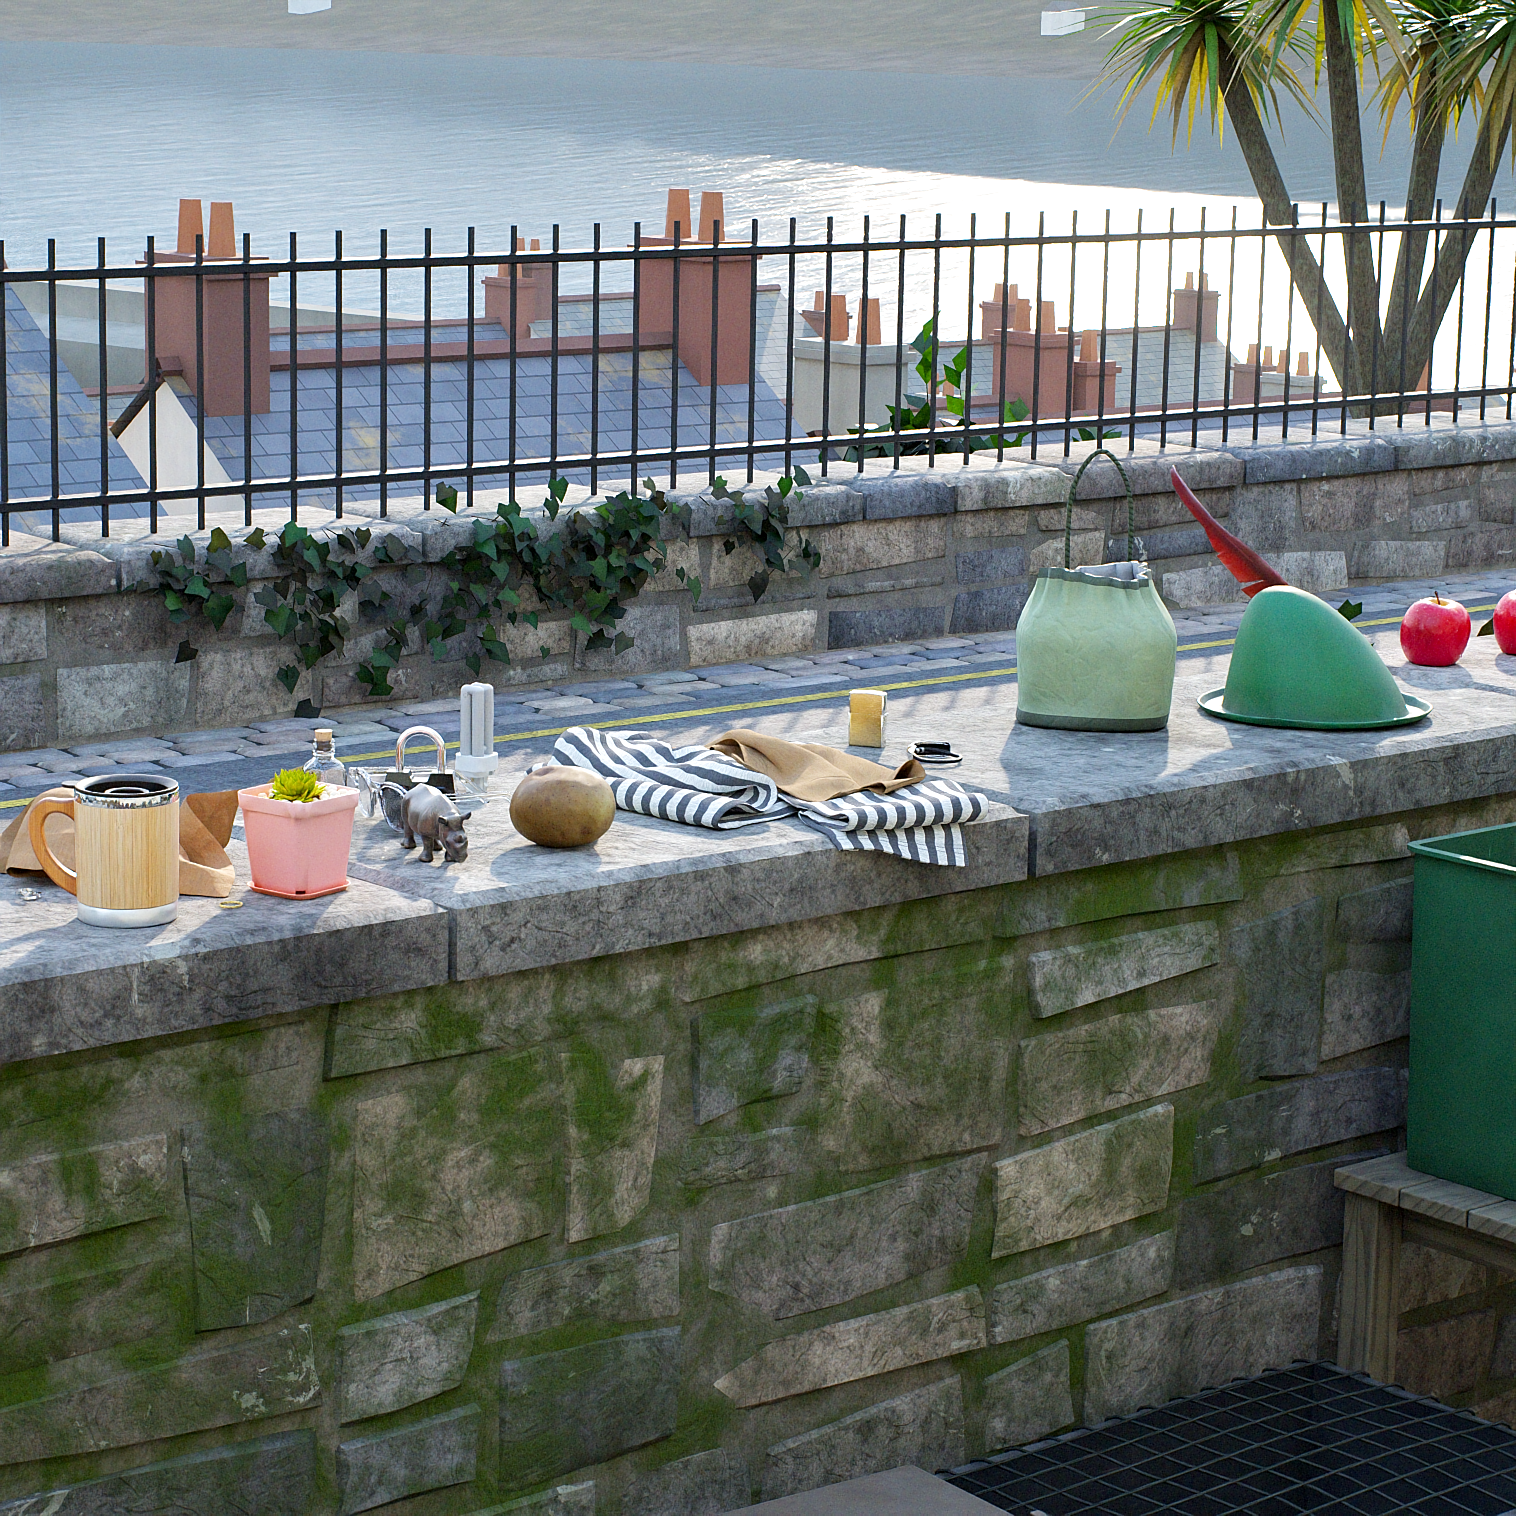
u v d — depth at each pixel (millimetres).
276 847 3228
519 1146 3348
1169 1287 3936
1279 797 3892
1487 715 4178
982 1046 3695
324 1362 3254
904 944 3608
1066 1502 3743
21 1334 3054
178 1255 3140
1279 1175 4008
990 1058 3704
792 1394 3611
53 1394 3083
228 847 3418
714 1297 3531
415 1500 3341
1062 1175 3796
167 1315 3143
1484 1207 3887
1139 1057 3845
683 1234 3494
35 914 3156
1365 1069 4081
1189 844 3817
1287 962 3967
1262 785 3872
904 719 4089
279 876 3235
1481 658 4537
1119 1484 3789
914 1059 3642
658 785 3577
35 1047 2996
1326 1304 4103
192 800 3336
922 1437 3728
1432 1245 3988
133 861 3104
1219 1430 3730
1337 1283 4109
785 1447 3616
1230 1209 3971
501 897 3274
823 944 3538
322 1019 3196
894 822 3532
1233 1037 3938
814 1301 3612
